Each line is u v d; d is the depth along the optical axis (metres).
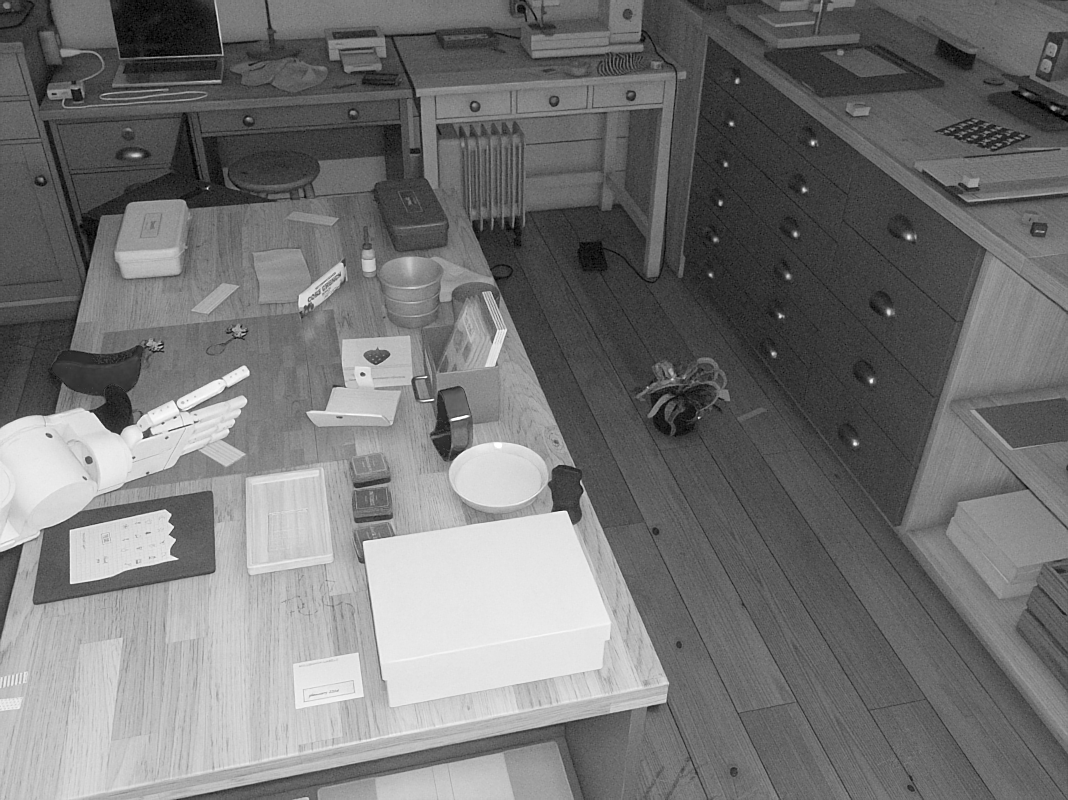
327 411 1.439
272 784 1.403
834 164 2.499
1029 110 2.414
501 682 1.069
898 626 2.314
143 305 1.706
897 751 2.046
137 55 3.142
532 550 1.135
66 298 3.278
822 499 2.667
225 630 1.133
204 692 1.065
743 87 2.940
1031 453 2.059
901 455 2.369
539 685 1.077
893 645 2.269
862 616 2.337
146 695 1.061
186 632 1.130
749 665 2.216
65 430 1.113
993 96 2.504
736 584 2.412
